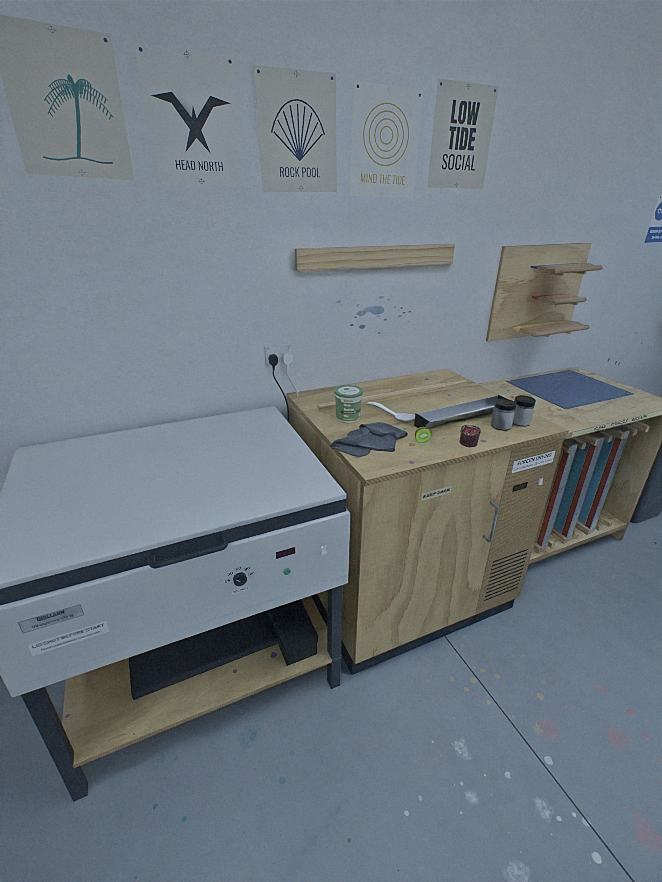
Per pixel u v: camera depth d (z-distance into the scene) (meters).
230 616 1.340
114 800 1.437
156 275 1.542
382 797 1.450
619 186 2.209
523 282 2.198
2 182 1.284
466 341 2.234
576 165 2.054
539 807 1.436
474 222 1.963
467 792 1.467
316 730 1.626
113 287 1.506
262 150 1.512
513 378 2.440
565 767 1.536
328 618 1.611
